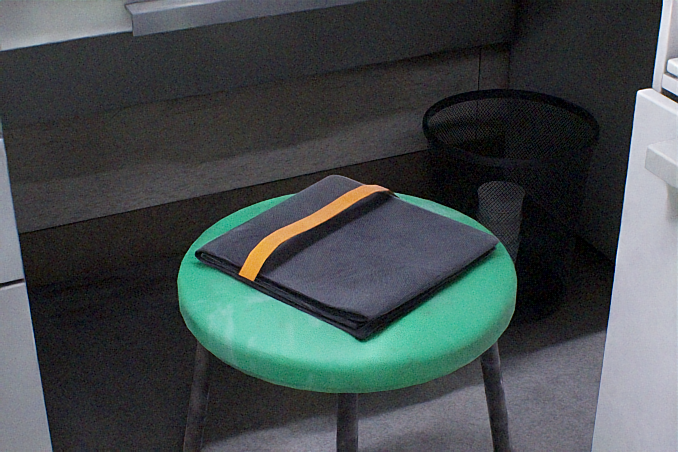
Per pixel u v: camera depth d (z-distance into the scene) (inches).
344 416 40.24
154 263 76.99
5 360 47.72
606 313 71.56
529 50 78.23
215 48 70.48
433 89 80.77
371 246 43.38
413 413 63.18
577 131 71.02
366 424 62.38
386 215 45.32
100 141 72.03
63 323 70.87
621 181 71.81
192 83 70.86
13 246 45.63
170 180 75.28
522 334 69.65
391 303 39.38
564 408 63.46
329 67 74.38
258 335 39.53
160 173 74.76
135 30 42.75
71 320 71.16
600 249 75.42
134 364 67.18
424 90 80.49
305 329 39.40
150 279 75.26
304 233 44.18
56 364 67.19
